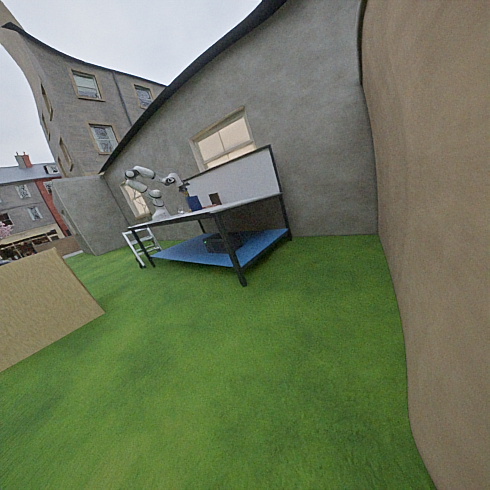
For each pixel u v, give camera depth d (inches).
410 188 23.07
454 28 7.58
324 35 43.99
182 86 84.38
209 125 89.15
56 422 19.18
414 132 17.42
